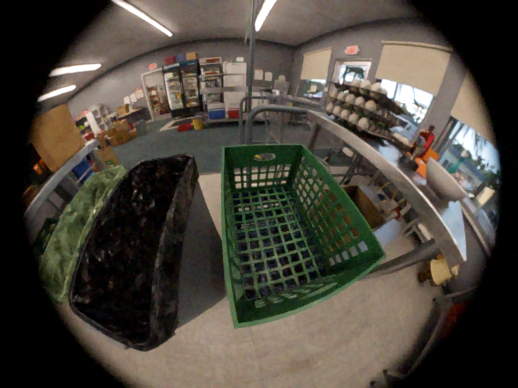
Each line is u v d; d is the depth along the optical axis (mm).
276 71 3520
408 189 165
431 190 143
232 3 745
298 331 463
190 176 338
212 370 231
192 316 189
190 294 222
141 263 289
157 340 61
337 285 159
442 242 76
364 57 1059
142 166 356
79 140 196
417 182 163
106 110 2280
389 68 776
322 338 406
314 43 1954
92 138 1057
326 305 576
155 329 71
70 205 144
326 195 371
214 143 2063
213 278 462
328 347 349
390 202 811
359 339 334
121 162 1586
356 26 762
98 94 1653
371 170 1616
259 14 1107
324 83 2267
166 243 177
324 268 383
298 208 565
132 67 1818
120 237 230
